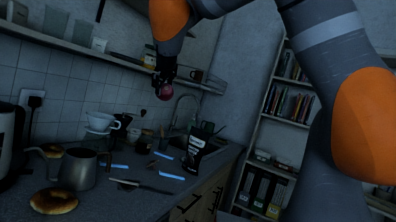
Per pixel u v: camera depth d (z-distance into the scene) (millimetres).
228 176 1874
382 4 1746
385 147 332
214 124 2095
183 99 1919
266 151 1920
